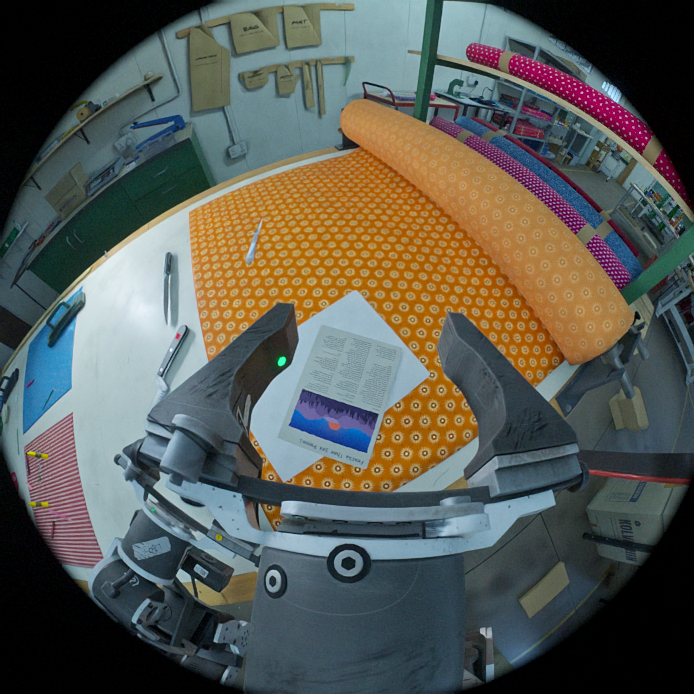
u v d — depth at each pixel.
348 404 0.385
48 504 0.225
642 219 2.679
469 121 0.657
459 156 0.365
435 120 0.674
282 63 1.106
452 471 0.341
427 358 0.416
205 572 0.141
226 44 0.754
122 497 0.294
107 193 0.934
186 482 0.060
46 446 0.298
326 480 0.339
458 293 0.470
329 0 0.629
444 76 1.590
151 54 0.497
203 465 0.062
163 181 1.171
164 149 0.977
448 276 0.486
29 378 0.375
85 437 0.334
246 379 0.096
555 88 0.282
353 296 0.464
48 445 0.301
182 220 0.595
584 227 0.433
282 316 0.116
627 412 0.992
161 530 0.117
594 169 3.385
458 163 0.366
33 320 1.311
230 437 0.068
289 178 0.647
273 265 0.500
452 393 0.391
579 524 0.870
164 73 0.710
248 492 0.062
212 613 0.132
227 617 0.147
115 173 0.910
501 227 0.342
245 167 1.909
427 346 0.425
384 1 0.687
